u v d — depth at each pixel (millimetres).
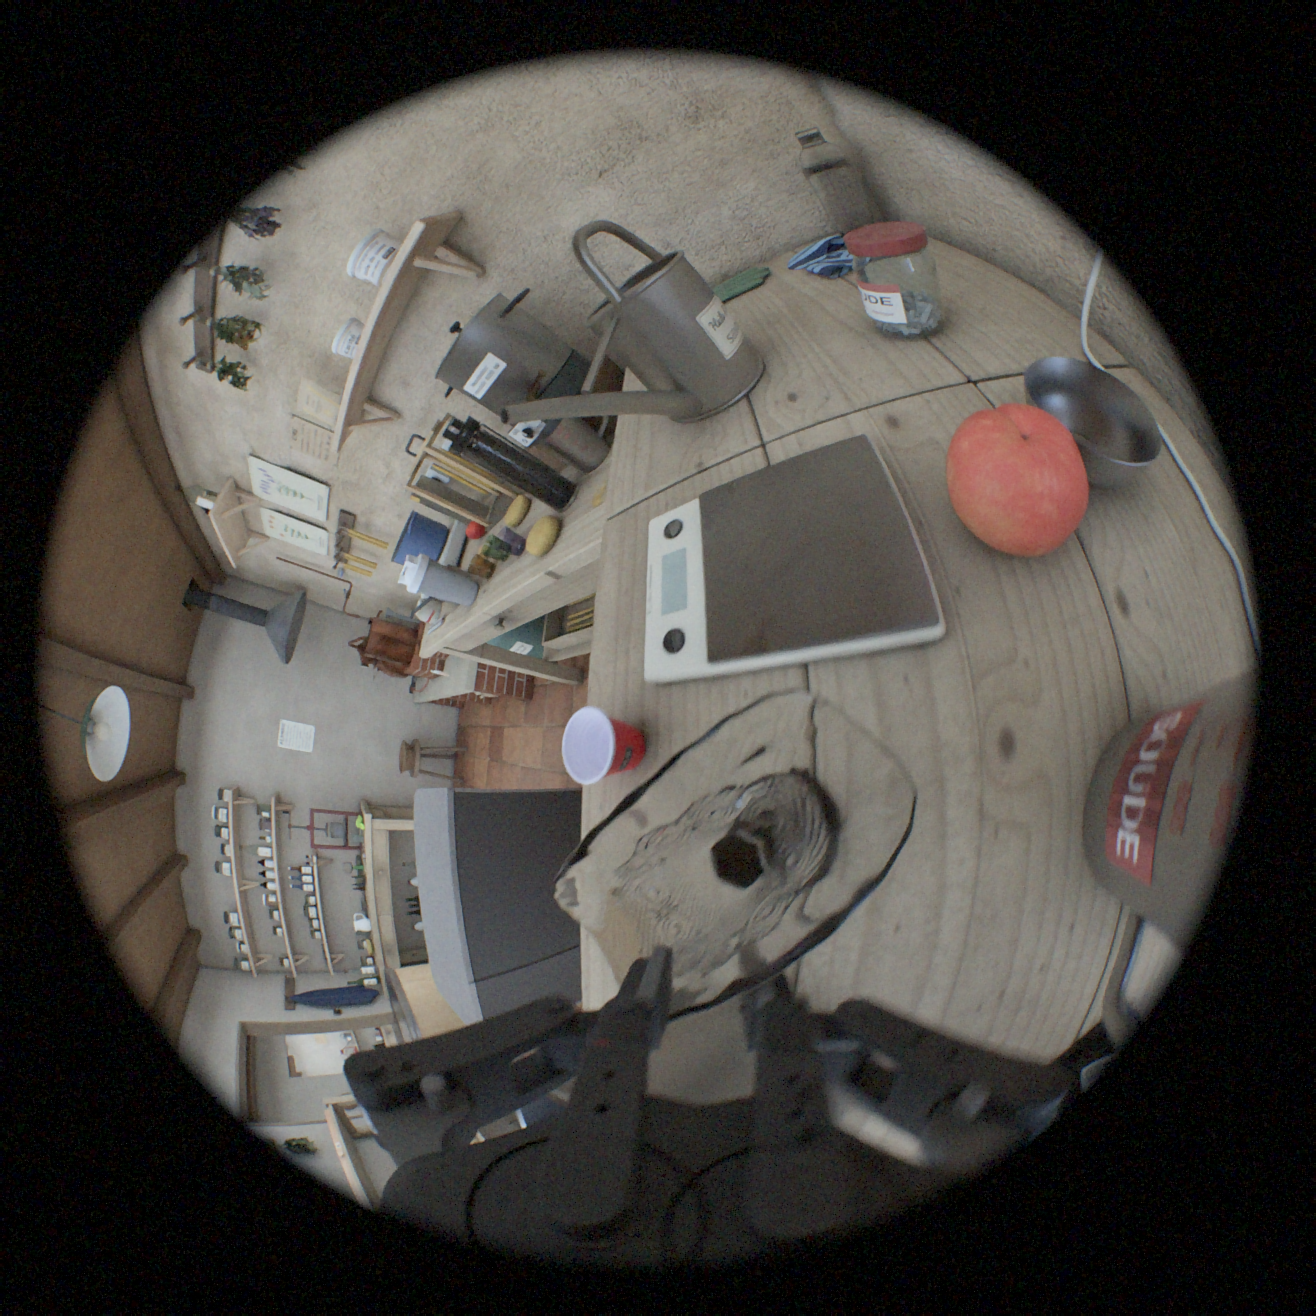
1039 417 58
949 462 110
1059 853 68
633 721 272
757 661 199
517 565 654
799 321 248
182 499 459
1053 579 96
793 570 189
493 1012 522
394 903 1860
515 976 626
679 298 182
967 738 122
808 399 226
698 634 231
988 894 89
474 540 967
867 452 166
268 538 986
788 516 198
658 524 286
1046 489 65
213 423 331
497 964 611
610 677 302
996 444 77
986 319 101
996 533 100
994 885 88
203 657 1023
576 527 531
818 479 187
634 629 296
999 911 80
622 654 299
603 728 267
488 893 696
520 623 913
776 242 286
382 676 2253
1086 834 57
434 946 689
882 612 149
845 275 210
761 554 206
